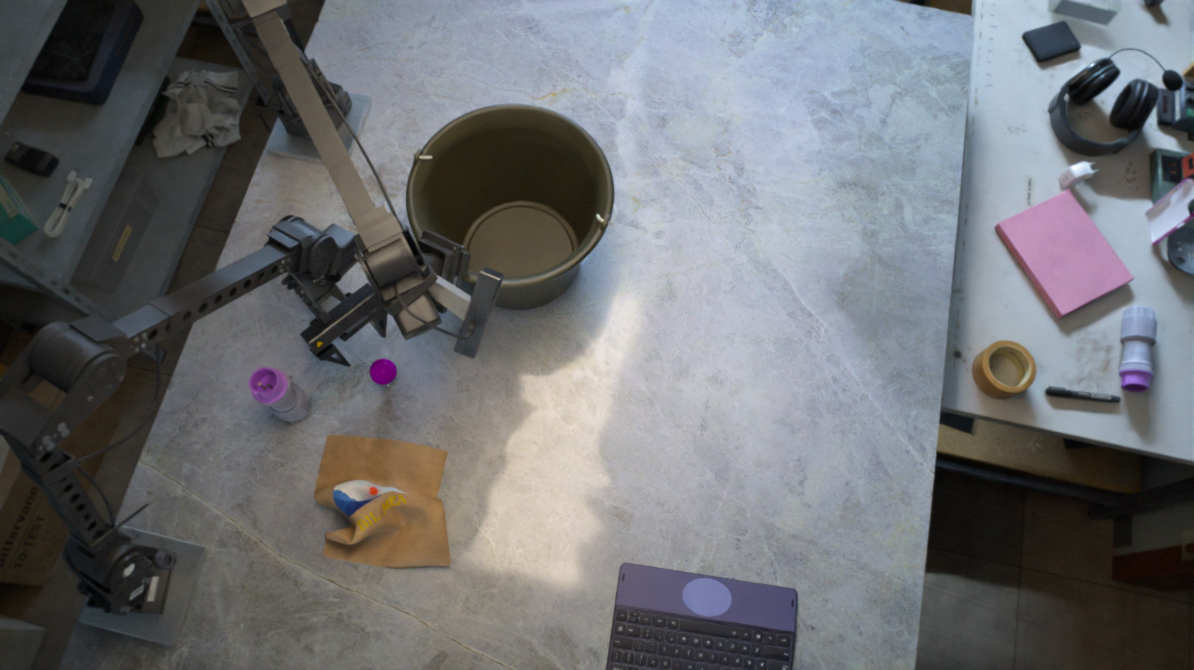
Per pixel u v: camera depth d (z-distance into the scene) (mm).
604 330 1514
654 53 1711
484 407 1465
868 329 1520
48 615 2172
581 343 1505
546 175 1509
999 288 1690
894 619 1356
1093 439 1590
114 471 2299
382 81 1682
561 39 1720
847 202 1604
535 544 1390
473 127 1394
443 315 1520
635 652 1327
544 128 1402
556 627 1347
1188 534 1965
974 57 1874
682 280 1547
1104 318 1671
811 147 1642
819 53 1716
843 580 1376
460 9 1742
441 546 1361
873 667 1332
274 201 1592
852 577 1377
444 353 1496
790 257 1565
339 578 1368
